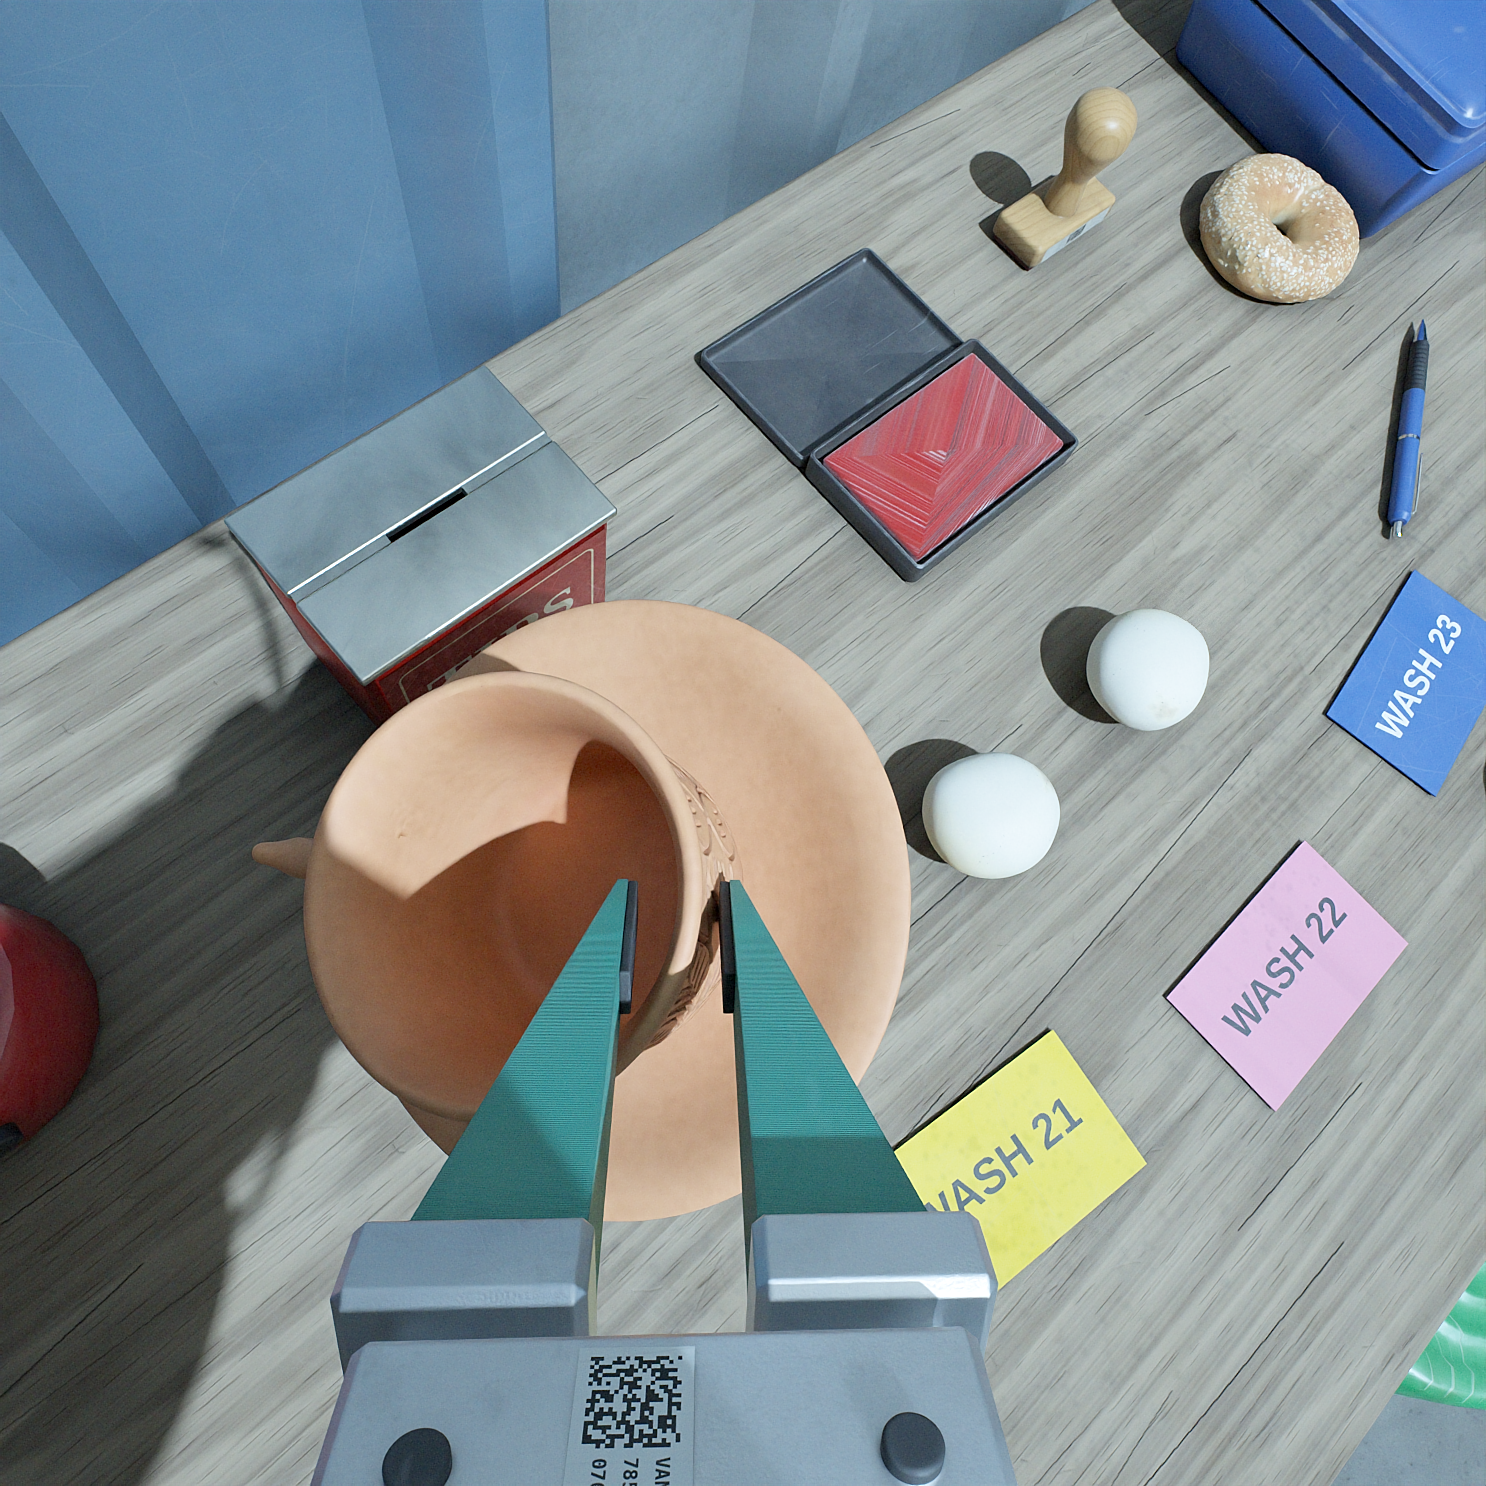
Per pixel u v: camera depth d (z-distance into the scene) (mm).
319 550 332
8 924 322
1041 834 395
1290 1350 389
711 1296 366
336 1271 351
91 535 417
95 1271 341
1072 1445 369
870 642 452
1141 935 430
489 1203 130
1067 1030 413
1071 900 430
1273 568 496
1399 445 524
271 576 327
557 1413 101
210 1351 339
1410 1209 412
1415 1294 402
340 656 323
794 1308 117
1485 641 499
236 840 388
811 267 510
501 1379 104
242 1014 371
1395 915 450
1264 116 569
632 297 488
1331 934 440
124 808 386
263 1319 344
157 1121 357
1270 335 541
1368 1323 397
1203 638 436
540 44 371
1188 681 423
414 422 351
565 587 374
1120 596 479
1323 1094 421
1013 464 475
